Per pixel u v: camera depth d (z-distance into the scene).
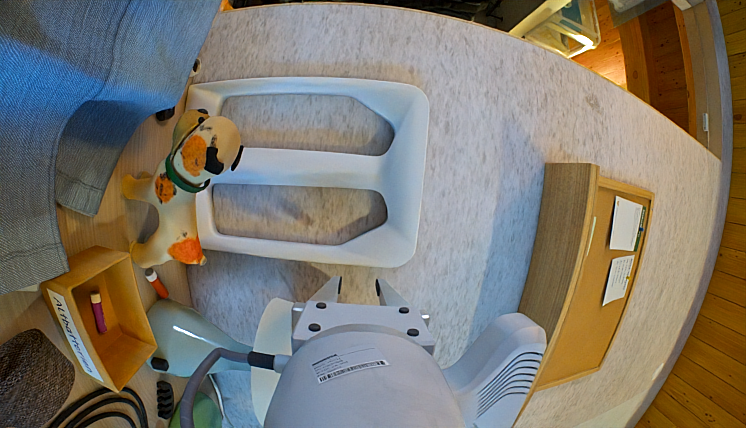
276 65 0.313
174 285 0.303
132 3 0.099
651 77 0.738
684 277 0.463
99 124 0.143
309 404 0.059
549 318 0.312
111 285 0.167
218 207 0.340
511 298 0.396
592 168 0.259
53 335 0.095
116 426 0.132
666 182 0.392
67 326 0.098
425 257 0.372
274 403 0.067
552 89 0.341
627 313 0.444
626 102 0.352
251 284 0.362
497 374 0.082
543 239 0.357
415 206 0.335
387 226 0.337
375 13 0.308
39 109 0.071
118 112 0.161
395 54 0.322
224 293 0.362
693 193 0.411
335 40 0.312
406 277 0.375
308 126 0.332
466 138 0.348
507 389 0.083
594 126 0.356
